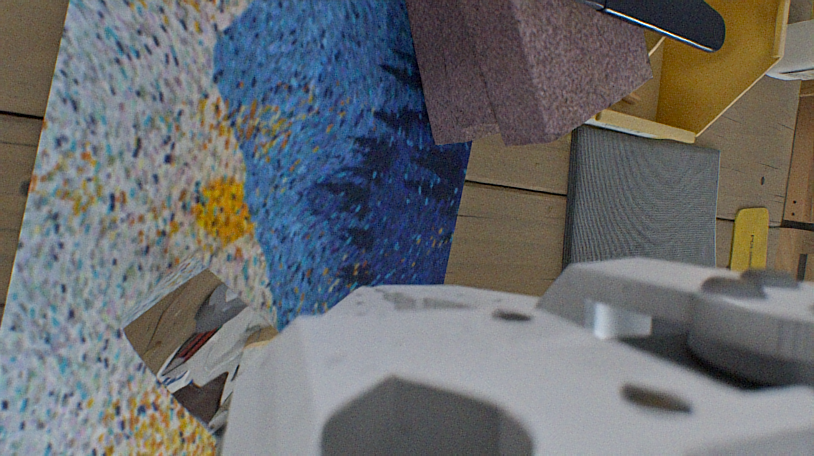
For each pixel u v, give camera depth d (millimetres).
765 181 451
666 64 333
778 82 445
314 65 201
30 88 153
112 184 167
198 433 191
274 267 201
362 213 221
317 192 208
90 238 165
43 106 155
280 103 195
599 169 305
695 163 368
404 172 231
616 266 65
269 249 199
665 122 333
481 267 267
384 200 227
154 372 110
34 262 157
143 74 168
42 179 156
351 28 209
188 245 182
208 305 118
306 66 200
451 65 202
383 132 223
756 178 440
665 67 334
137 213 172
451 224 250
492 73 182
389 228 230
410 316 50
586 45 182
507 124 189
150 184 173
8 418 158
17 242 155
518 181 275
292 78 197
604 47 188
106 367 171
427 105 231
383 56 218
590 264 66
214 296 119
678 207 360
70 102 158
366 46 213
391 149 226
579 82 182
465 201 256
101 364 170
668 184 349
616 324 68
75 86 158
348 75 210
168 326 117
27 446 161
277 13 191
